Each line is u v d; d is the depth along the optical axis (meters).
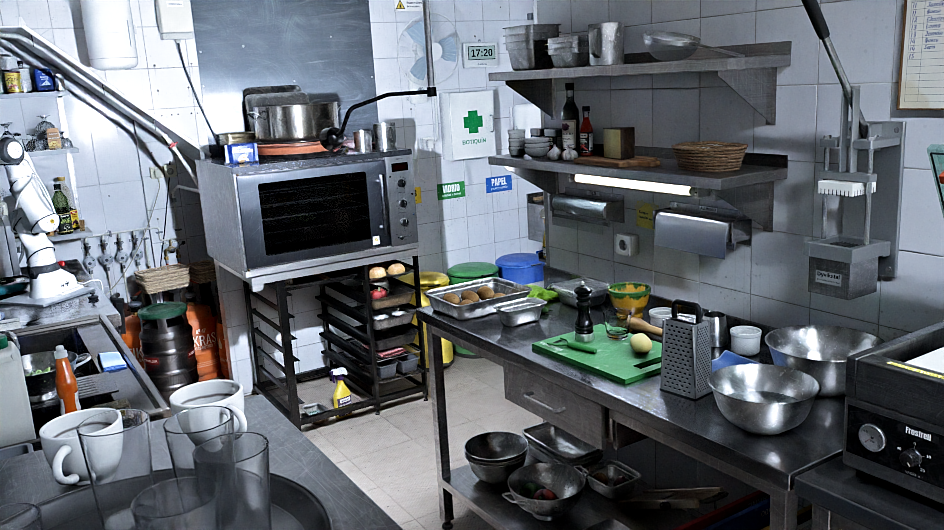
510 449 3.107
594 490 2.915
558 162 2.667
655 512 2.749
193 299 4.873
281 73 4.415
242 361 4.558
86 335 2.987
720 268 2.480
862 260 1.925
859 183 1.904
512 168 2.991
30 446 1.860
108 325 3.027
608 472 2.988
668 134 2.572
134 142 4.784
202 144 4.256
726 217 2.423
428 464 3.661
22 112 4.459
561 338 2.462
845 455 1.608
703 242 2.405
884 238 1.999
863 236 2.046
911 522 1.437
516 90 2.946
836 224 2.119
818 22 1.792
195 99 4.202
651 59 2.575
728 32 2.310
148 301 4.858
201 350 4.823
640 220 2.744
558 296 2.993
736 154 2.176
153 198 4.842
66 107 4.568
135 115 4.101
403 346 4.851
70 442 0.882
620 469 2.959
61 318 3.220
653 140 2.632
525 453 2.967
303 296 4.689
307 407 4.250
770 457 1.700
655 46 2.280
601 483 2.831
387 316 4.253
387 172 4.017
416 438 3.934
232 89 4.292
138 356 4.653
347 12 4.556
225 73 4.260
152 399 2.297
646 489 2.901
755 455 1.713
